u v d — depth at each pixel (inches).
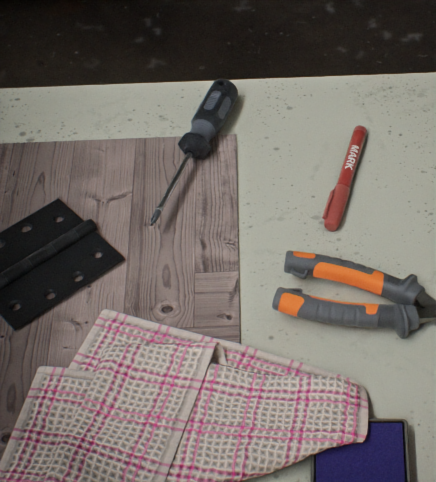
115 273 39.65
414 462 34.64
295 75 102.01
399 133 45.01
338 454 34.23
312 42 105.38
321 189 42.79
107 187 42.60
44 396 35.84
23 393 36.12
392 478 33.68
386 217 41.81
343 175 42.58
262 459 33.70
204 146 43.03
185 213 41.70
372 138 44.80
